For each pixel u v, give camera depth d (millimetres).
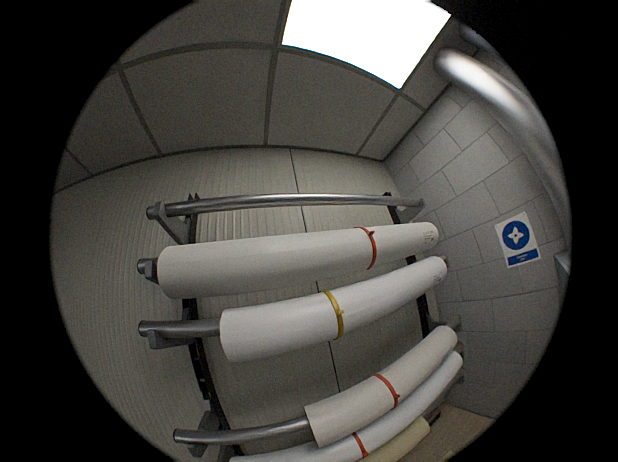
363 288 336
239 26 172
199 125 465
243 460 113
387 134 730
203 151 593
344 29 222
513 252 289
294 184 663
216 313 395
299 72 377
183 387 252
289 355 409
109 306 240
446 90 392
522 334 186
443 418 303
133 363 208
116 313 246
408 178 803
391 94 480
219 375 316
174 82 253
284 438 260
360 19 181
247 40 224
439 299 646
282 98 472
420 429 187
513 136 167
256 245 288
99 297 226
